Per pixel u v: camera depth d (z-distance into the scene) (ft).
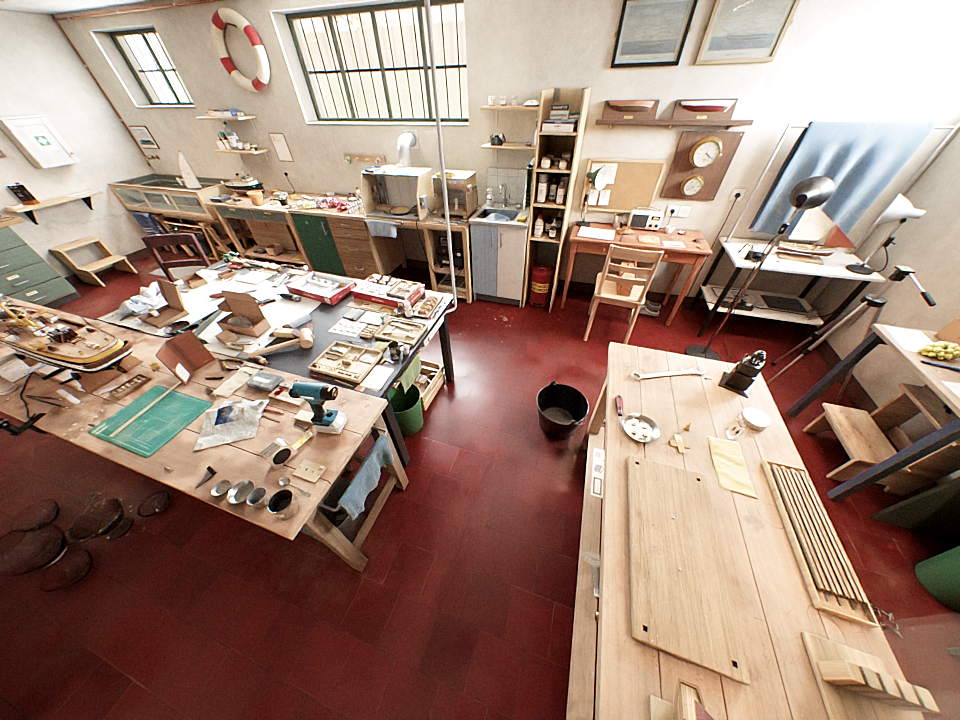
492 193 9.863
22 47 10.383
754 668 2.212
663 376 4.329
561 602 4.599
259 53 9.150
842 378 7.572
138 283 12.432
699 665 2.201
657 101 7.274
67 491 6.076
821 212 6.893
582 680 3.563
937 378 4.427
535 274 9.702
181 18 9.505
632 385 4.220
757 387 4.137
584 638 3.825
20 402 4.458
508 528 5.365
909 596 4.555
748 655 2.261
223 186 12.175
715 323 9.510
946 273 5.913
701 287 9.427
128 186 12.399
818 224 7.057
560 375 8.047
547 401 7.088
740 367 3.936
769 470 3.214
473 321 9.920
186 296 6.697
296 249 12.937
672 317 9.241
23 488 6.147
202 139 12.114
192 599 4.746
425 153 9.763
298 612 4.594
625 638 2.344
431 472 6.162
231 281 7.154
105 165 12.611
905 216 6.184
